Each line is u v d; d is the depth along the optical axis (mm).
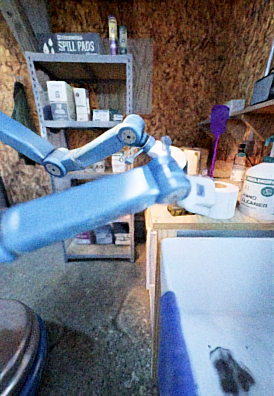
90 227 288
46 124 1165
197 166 944
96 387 784
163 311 303
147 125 1659
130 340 951
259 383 424
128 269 1464
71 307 1135
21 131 669
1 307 873
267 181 515
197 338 511
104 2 1371
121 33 1143
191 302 574
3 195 1625
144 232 1916
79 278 1368
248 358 471
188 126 1661
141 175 287
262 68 1019
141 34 1431
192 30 1424
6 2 1052
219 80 1537
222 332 528
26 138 667
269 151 948
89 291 1251
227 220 548
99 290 1259
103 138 540
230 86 1359
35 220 246
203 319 563
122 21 1406
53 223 244
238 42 1271
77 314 1090
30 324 809
